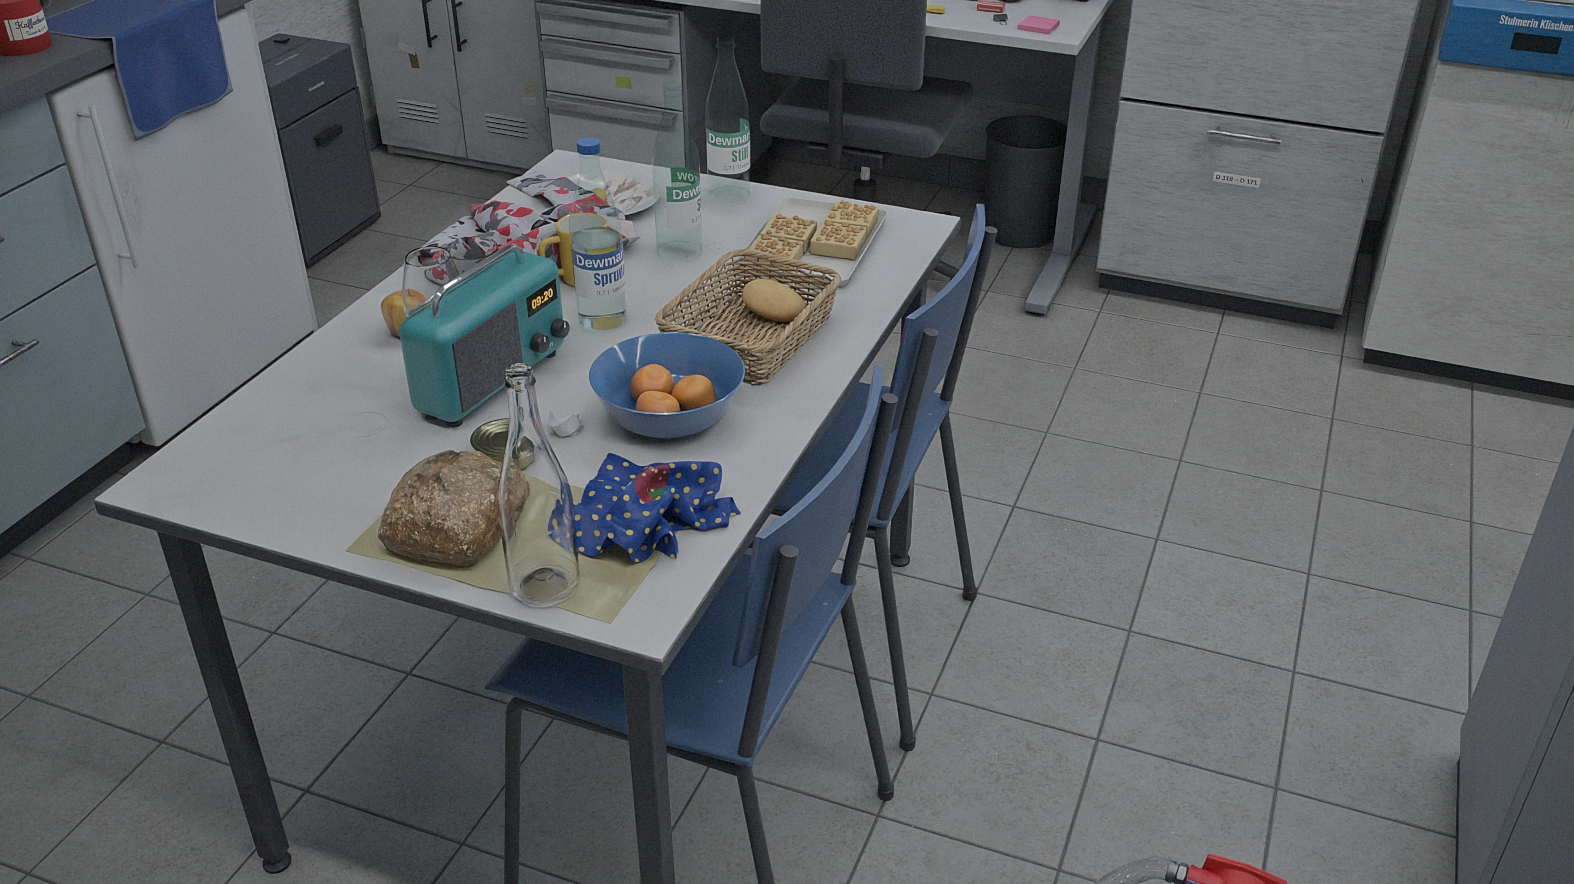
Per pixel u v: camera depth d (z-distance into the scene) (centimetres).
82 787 240.6
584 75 380.4
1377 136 333.3
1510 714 207.5
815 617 207.3
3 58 269.2
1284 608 278.4
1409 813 236.7
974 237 229.7
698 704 193.8
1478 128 310.5
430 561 172.1
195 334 318.0
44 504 297.5
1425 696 258.9
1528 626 208.7
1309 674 263.6
